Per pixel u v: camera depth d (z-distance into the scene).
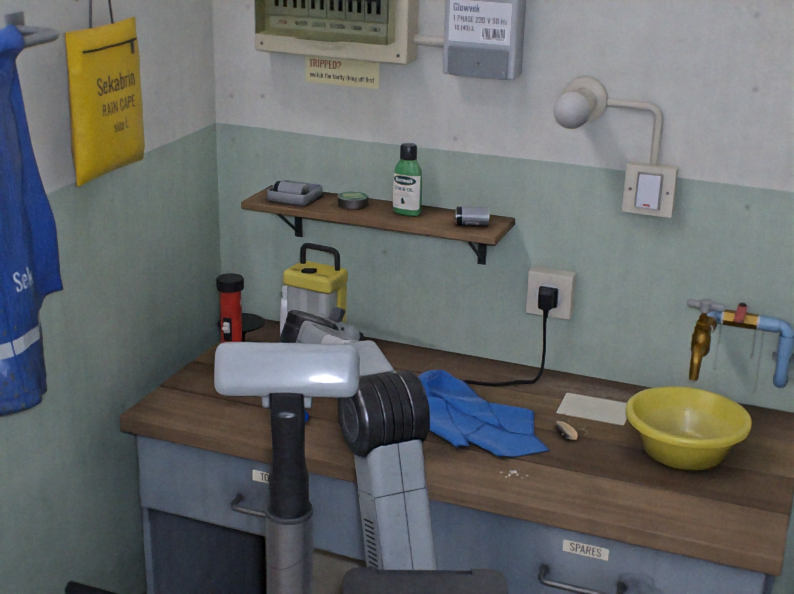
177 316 2.298
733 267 2.049
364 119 2.206
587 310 2.175
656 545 1.730
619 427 2.025
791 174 1.961
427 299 2.287
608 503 1.794
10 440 1.862
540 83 2.062
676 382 2.160
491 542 1.849
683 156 2.015
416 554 1.496
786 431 2.026
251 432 1.976
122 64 1.886
